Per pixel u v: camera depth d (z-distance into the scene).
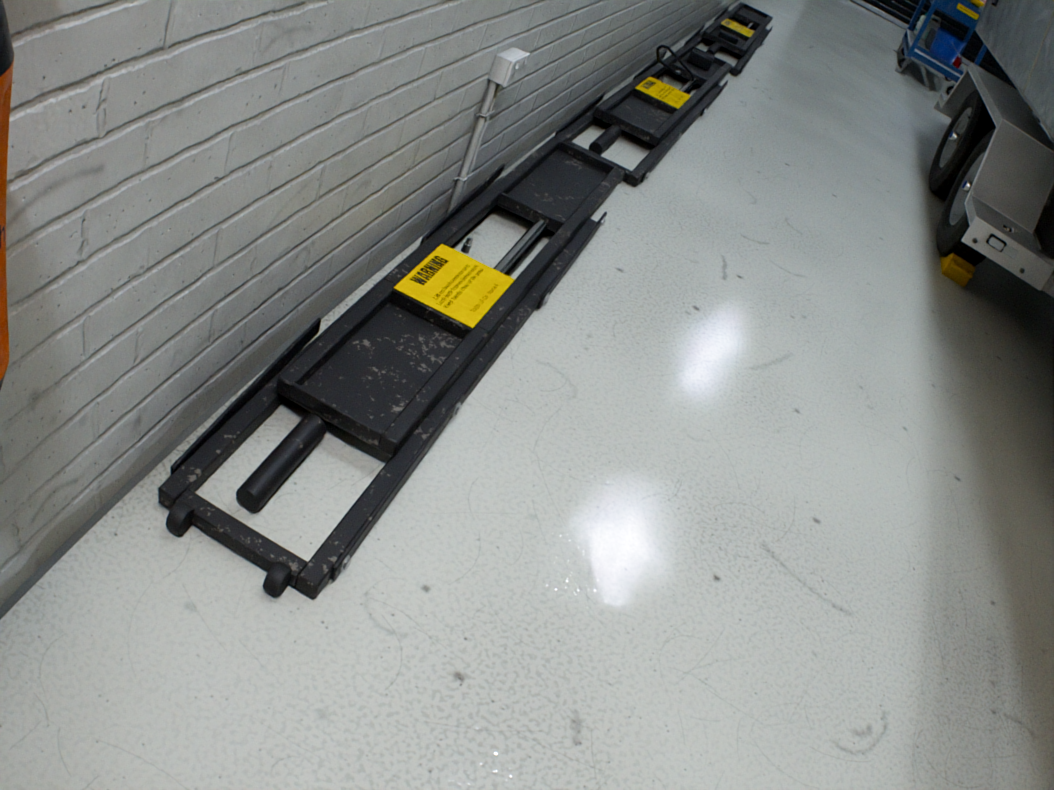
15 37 0.706
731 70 4.560
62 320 1.035
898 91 6.095
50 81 0.794
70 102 0.845
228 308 1.498
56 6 0.737
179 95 1.042
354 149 1.664
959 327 3.104
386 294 1.925
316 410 1.633
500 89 2.315
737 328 2.496
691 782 1.360
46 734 1.041
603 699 1.439
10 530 1.105
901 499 2.150
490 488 1.725
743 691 1.540
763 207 3.247
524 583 1.576
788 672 1.606
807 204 3.446
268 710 1.220
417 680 1.353
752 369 2.361
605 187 2.693
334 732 1.233
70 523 1.275
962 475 2.339
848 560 1.907
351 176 1.719
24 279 0.918
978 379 2.836
